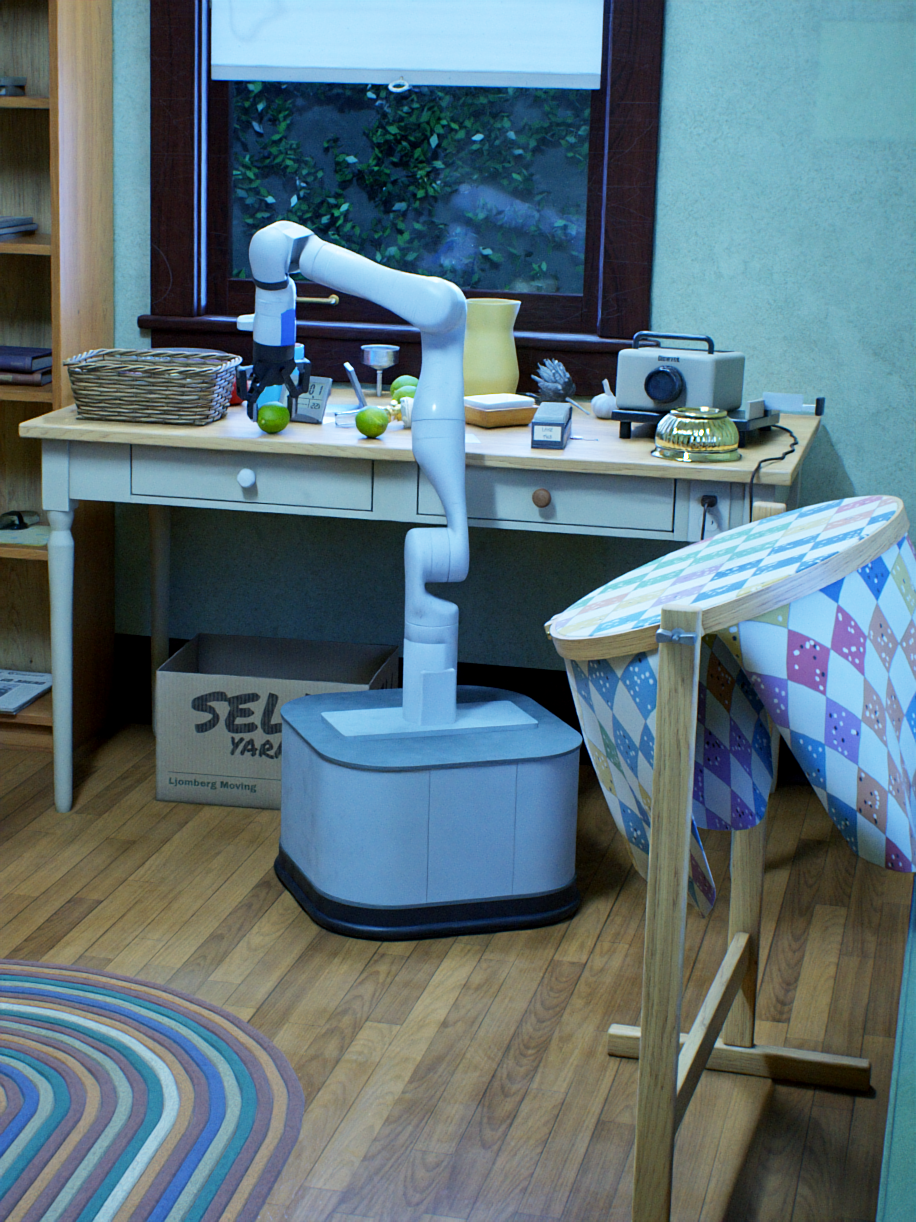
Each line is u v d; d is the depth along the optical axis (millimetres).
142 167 4886
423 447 3984
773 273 4617
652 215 4629
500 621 4904
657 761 2651
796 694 2661
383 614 4963
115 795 4629
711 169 4604
